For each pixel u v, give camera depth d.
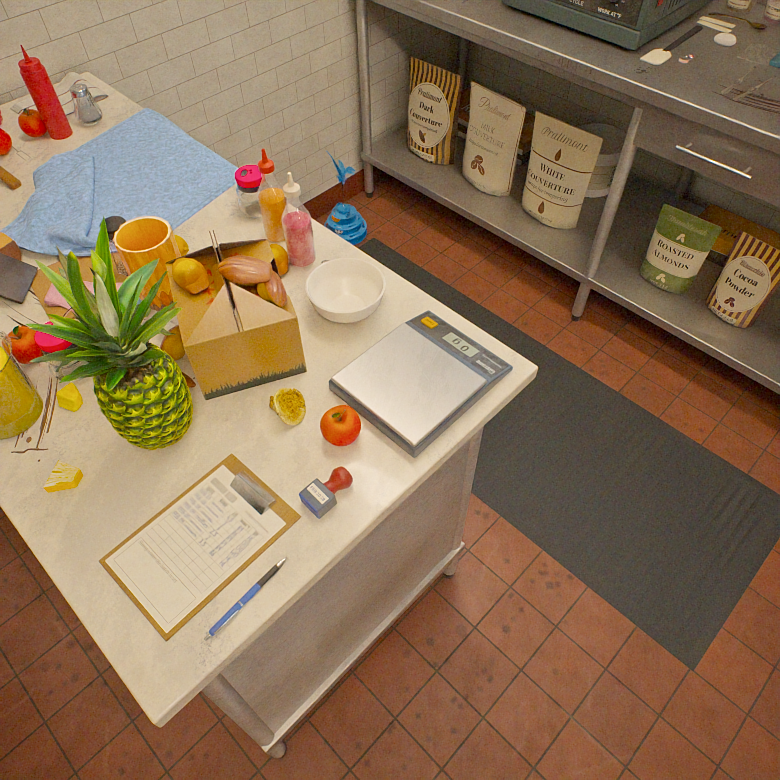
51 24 1.602
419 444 0.927
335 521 0.883
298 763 1.482
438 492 1.225
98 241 0.757
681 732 1.511
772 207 2.250
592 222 2.352
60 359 0.767
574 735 1.510
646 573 1.746
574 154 2.135
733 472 1.938
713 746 1.492
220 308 0.918
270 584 0.829
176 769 1.478
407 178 2.545
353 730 1.523
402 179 2.571
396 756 1.488
